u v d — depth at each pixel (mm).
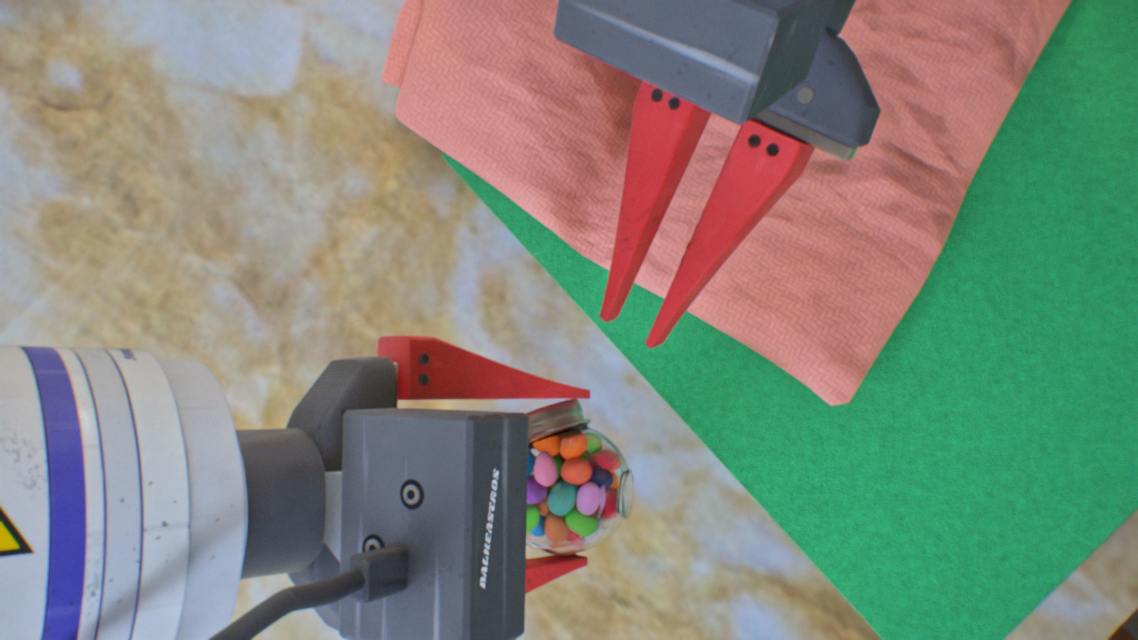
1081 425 444
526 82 455
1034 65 479
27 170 498
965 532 437
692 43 248
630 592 441
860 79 312
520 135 457
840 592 435
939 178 459
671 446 454
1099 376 448
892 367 453
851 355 436
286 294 478
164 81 504
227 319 477
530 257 475
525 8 453
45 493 225
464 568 246
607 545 446
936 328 456
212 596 257
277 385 469
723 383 456
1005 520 437
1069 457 441
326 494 298
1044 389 448
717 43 244
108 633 239
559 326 468
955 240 464
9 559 219
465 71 453
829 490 444
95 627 236
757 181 328
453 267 476
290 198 487
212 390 272
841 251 447
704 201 458
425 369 338
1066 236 462
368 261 479
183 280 482
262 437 300
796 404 452
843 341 435
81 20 513
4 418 228
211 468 256
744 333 443
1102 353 450
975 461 443
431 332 470
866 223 449
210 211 488
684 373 458
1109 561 434
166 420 252
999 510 438
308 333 473
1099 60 478
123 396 250
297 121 496
